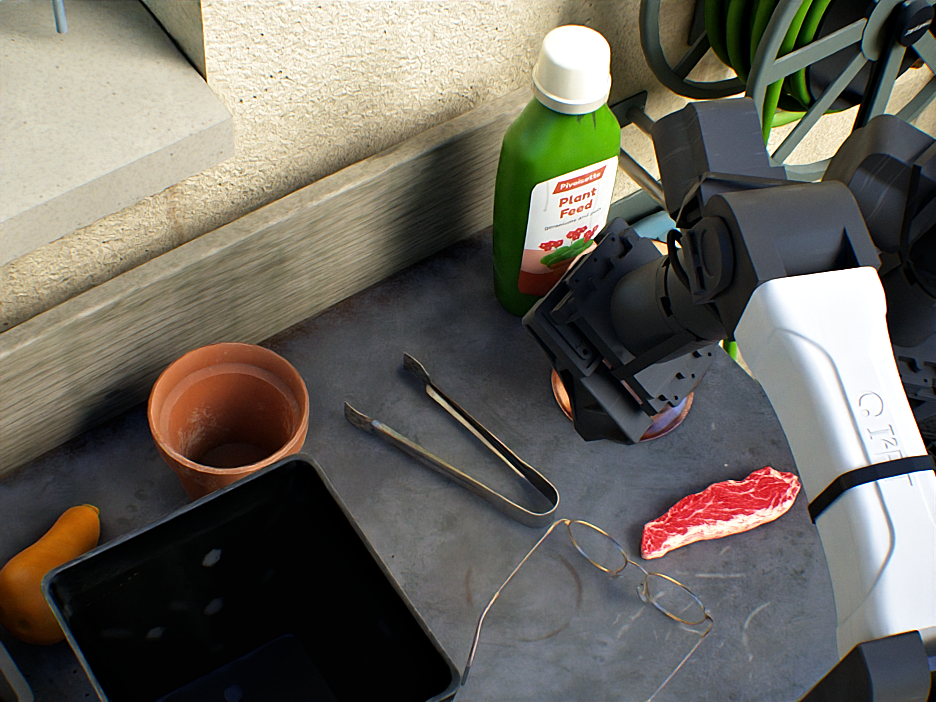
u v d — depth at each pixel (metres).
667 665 1.043
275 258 1.136
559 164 1.091
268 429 1.110
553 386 1.186
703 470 1.149
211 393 1.090
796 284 0.694
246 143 1.157
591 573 1.087
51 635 0.985
